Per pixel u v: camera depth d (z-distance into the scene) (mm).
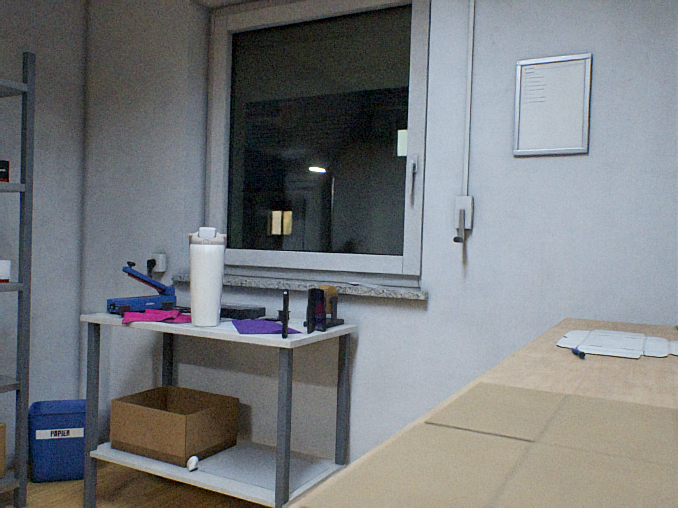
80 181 3198
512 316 2169
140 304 2576
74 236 3178
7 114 2829
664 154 1942
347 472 602
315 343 2551
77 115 3165
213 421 2446
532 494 544
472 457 635
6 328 2867
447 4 2275
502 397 893
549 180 2107
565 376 1090
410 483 560
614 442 700
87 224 3199
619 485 572
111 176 3114
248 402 2715
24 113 2448
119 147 3086
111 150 3113
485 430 729
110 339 3123
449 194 2275
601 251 2030
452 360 2273
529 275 2140
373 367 2426
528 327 2143
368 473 581
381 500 521
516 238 2161
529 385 1009
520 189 2153
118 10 3084
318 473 2304
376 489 544
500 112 2185
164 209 2944
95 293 3173
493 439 696
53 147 3049
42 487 2694
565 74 2075
